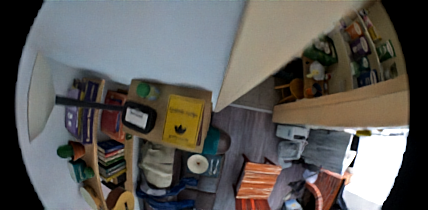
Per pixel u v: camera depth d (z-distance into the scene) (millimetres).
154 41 127
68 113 240
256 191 1255
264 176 1277
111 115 494
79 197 223
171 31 105
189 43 127
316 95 1061
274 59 106
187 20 88
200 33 105
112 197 486
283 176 1682
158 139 362
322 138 1247
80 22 59
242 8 62
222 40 112
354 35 480
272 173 1280
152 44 134
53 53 103
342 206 568
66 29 55
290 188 1649
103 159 426
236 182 1617
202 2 66
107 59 194
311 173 1477
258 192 1253
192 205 1200
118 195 527
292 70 1797
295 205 1373
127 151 605
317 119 822
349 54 594
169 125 303
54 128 183
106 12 62
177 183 1159
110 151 475
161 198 956
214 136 1146
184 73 244
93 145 316
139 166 926
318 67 976
